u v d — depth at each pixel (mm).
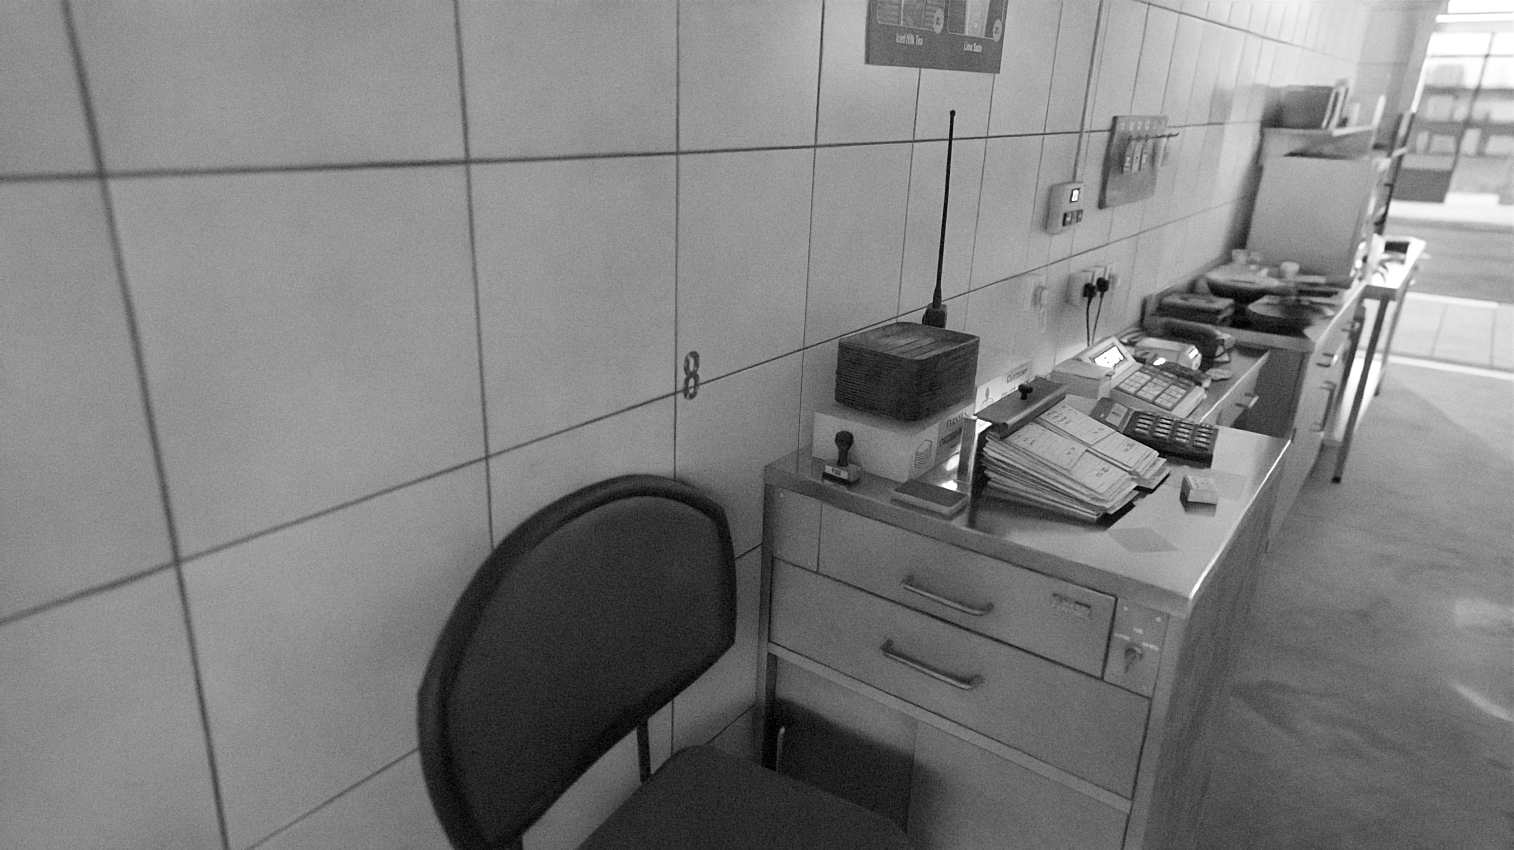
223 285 754
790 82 1292
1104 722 1222
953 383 1466
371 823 998
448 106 878
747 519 1456
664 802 1199
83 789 759
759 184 1287
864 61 1429
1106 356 2279
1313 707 2612
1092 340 2588
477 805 931
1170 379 2285
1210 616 1295
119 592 745
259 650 850
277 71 751
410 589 967
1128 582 1151
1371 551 3536
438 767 879
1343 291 3610
